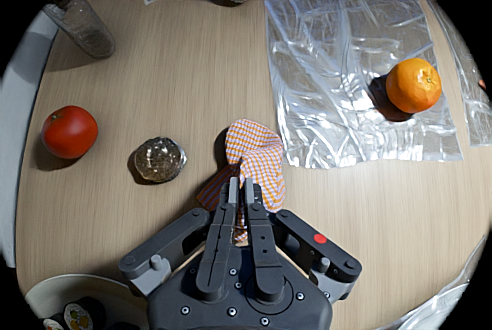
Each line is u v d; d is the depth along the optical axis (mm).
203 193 259
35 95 329
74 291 232
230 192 165
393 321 235
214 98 287
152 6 317
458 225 257
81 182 265
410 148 276
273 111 284
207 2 318
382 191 265
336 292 103
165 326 82
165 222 257
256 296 94
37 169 268
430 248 252
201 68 295
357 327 235
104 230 255
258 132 267
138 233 255
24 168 268
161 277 109
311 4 319
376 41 307
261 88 290
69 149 230
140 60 298
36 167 269
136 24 310
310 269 117
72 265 246
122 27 310
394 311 238
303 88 290
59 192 263
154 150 259
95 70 296
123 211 259
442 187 266
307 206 262
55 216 257
